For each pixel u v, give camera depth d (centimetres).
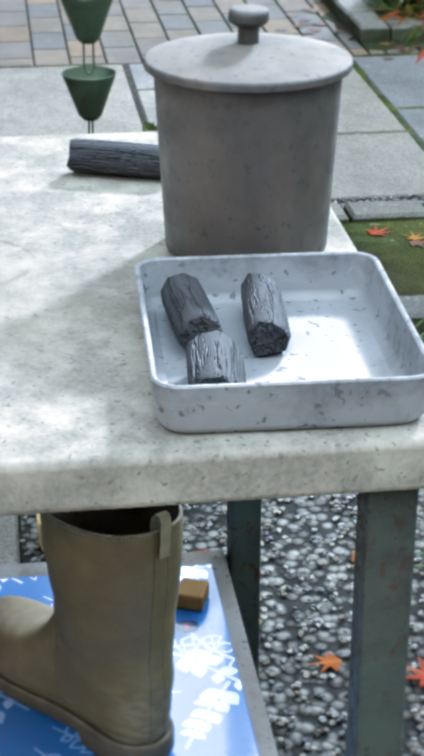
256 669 172.6
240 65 112.8
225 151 113.7
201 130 113.7
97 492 92.8
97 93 214.7
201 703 144.2
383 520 99.1
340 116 398.2
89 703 135.9
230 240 116.9
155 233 125.9
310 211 117.8
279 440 94.3
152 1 517.1
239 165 114.0
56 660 138.8
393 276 294.1
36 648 140.9
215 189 115.3
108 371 102.8
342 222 319.2
